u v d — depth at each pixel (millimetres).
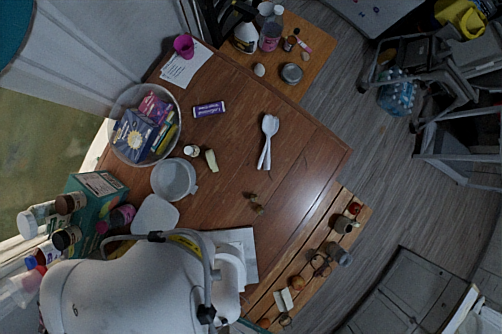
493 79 600
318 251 1037
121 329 64
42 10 159
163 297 84
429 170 1634
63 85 325
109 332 62
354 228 1051
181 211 638
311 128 664
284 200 669
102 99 498
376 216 1588
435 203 1672
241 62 812
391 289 1386
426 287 1095
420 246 1683
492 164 1401
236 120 639
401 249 1635
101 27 339
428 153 1453
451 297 846
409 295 1189
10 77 199
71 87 352
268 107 646
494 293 1269
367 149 1540
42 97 331
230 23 991
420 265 1271
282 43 823
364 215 1053
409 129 1579
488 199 1844
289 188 668
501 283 1239
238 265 574
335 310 1615
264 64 822
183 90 616
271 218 669
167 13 521
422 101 1585
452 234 1750
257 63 819
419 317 977
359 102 1511
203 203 644
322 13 1436
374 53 1503
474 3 557
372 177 1560
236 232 644
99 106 585
